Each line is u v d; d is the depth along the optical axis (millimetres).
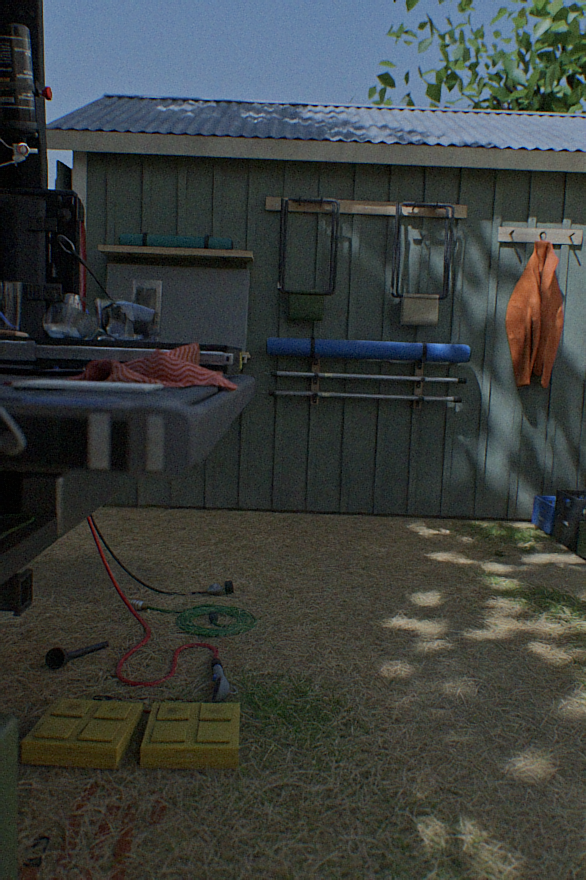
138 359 1467
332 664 2217
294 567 3221
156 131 4071
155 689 1982
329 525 4093
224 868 1308
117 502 4384
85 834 1380
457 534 3977
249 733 1797
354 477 4379
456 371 4305
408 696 2037
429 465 4375
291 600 2772
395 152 4027
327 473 4376
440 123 4682
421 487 4389
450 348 4161
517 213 4227
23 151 2135
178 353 1411
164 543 3565
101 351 1580
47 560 3181
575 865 1367
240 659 2241
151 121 4298
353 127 4424
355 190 4193
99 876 1285
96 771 1596
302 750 1731
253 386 2178
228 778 1601
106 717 1731
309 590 2896
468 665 2238
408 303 4155
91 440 771
